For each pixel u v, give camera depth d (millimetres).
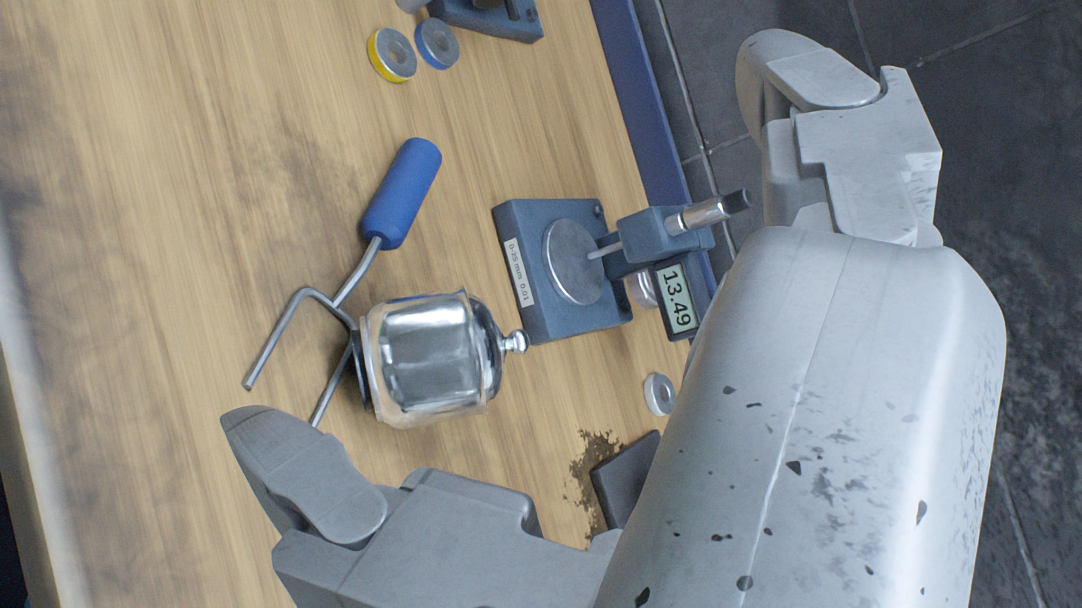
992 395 103
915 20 787
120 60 494
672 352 909
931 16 778
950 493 89
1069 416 744
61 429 415
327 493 135
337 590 119
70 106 463
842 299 104
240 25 570
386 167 643
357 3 667
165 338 470
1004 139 752
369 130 639
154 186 489
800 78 161
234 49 561
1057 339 744
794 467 90
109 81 485
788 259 112
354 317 579
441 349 508
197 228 503
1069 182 726
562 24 914
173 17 530
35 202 435
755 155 896
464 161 719
